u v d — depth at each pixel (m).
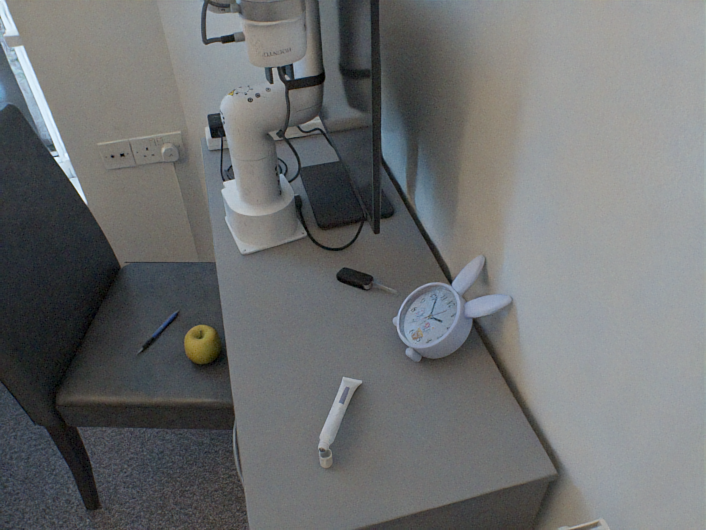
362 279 0.976
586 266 0.609
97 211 1.790
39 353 1.151
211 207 1.182
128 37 1.496
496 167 0.772
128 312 1.333
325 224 1.108
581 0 0.534
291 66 0.696
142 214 1.837
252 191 1.020
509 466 0.734
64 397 1.172
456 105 0.863
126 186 1.761
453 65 0.846
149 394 1.163
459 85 0.838
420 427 0.780
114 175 1.728
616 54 0.502
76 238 1.307
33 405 1.171
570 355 0.677
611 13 0.498
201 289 1.383
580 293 0.630
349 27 0.794
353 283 0.991
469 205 0.888
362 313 0.944
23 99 1.579
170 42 1.523
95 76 1.536
